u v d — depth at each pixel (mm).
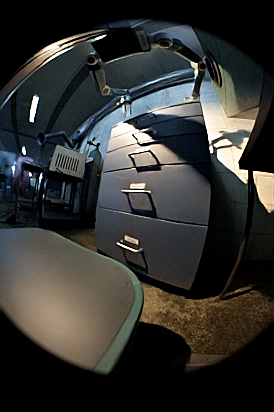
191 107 368
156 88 1281
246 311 117
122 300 103
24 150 3779
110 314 74
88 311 69
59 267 132
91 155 1387
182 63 824
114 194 568
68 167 1069
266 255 420
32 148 4181
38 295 53
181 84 1011
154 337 132
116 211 547
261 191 539
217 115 764
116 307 88
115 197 561
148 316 226
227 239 682
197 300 288
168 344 99
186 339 107
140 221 461
